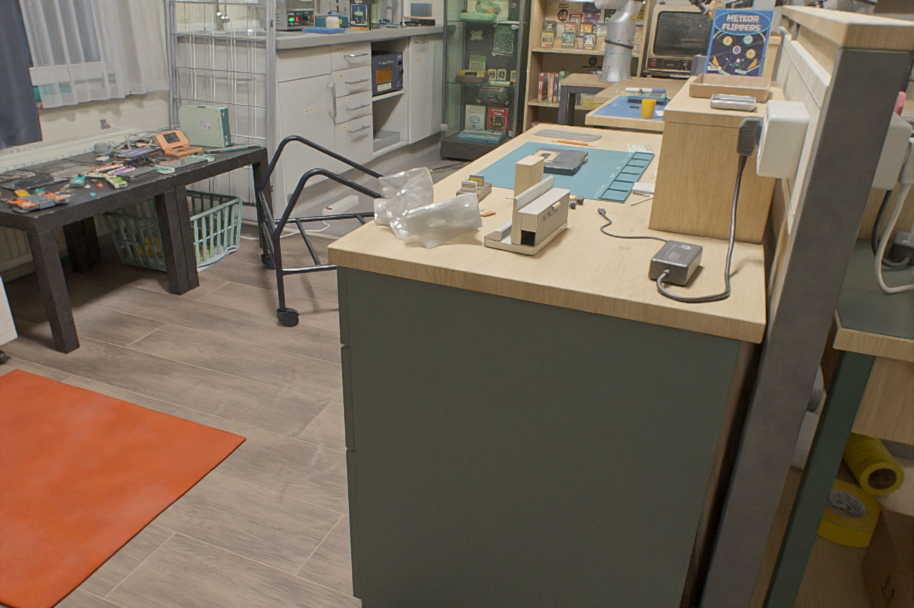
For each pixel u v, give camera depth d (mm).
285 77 3117
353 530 1170
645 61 4223
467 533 1065
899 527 1110
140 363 2108
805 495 825
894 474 1362
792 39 1395
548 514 989
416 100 4437
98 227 2831
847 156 662
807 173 707
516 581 1065
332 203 3720
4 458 1664
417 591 1162
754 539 864
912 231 1039
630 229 1042
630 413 875
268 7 2888
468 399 964
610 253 943
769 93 1162
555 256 926
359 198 3823
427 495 1066
